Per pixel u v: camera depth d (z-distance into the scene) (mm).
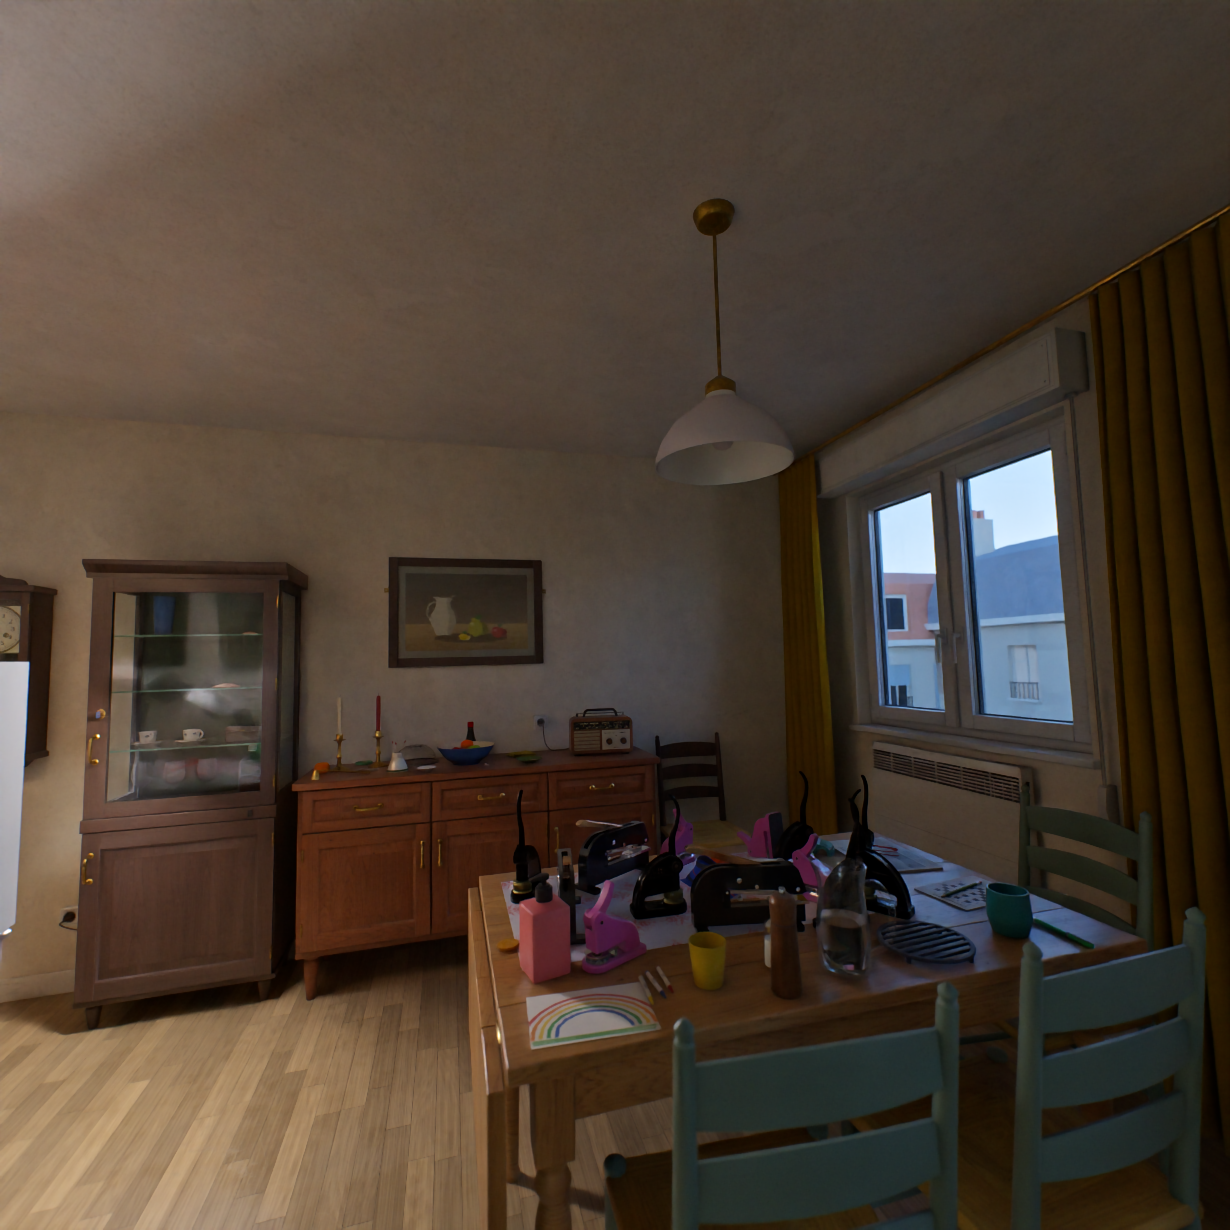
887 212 1617
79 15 1091
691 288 1922
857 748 3194
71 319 2015
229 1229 1478
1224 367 1561
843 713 3305
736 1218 716
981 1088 1253
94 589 2397
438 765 2816
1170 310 1666
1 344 2158
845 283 1919
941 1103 775
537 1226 954
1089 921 1336
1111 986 900
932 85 1261
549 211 1580
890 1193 747
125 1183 1621
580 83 1235
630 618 3414
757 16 1116
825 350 2336
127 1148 1738
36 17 1094
